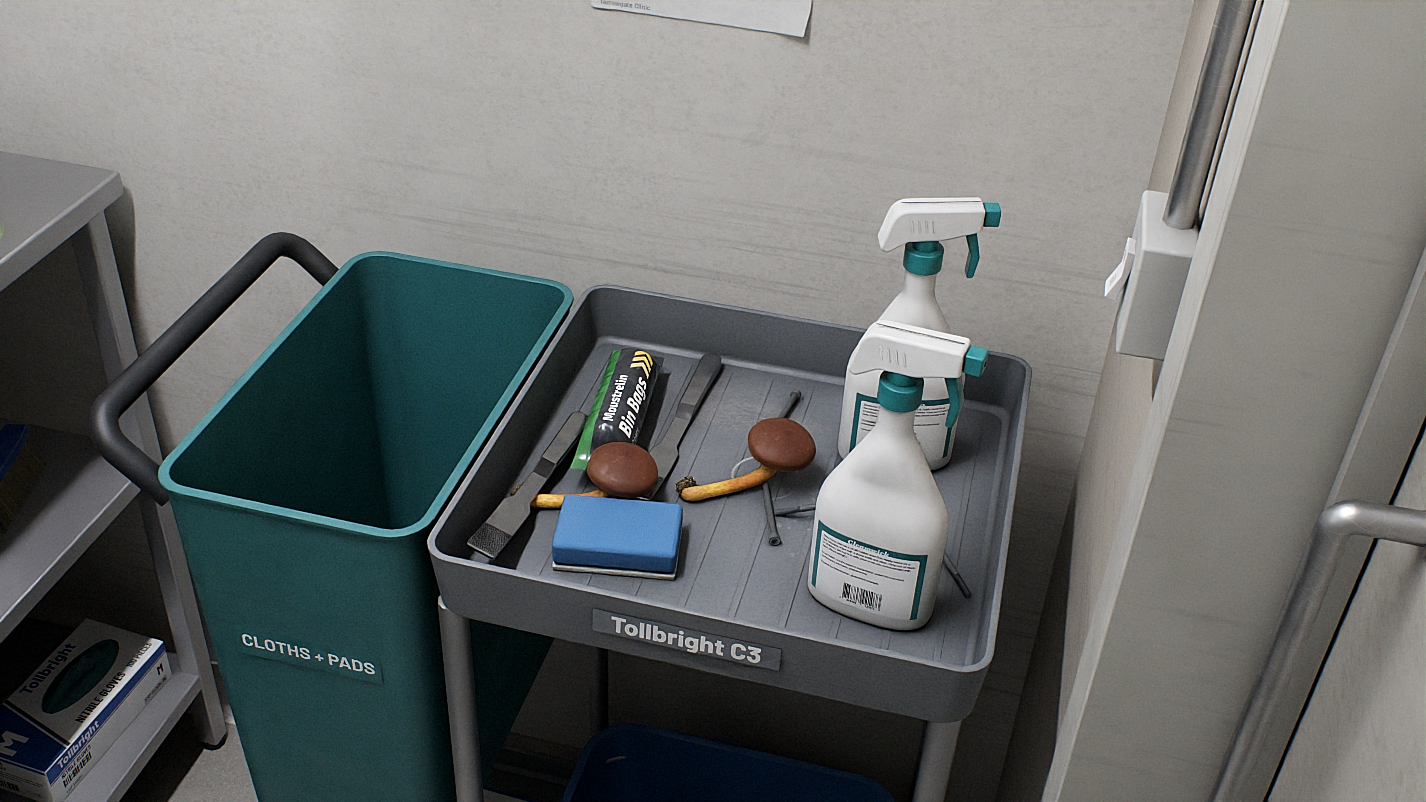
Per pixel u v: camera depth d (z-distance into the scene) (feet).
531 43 4.584
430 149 4.911
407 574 3.867
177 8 4.848
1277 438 2.630
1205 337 2.551
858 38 4.297
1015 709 5.715
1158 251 2.879
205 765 6.816
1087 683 3.107
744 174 4.657
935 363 3.357
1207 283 2.494
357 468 5.129
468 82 4.724
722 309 4.716
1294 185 2.353
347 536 3.809
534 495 4.119
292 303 5.469
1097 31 4.104
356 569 3.880
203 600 4.153
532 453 4.362
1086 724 3.162
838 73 4.377
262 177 5.163
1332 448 2.613
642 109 4.617
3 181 5.123
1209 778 3.160
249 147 5.102
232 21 4.822
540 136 4.771
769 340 4.730
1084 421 4.863
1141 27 4.066
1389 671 2.446
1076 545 4.461
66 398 6.098
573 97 4.656
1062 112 4.266
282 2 4.731
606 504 4.040
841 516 3.671
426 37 4.668
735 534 4.107
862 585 3.756
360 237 5.205
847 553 3.720
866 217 4.633
